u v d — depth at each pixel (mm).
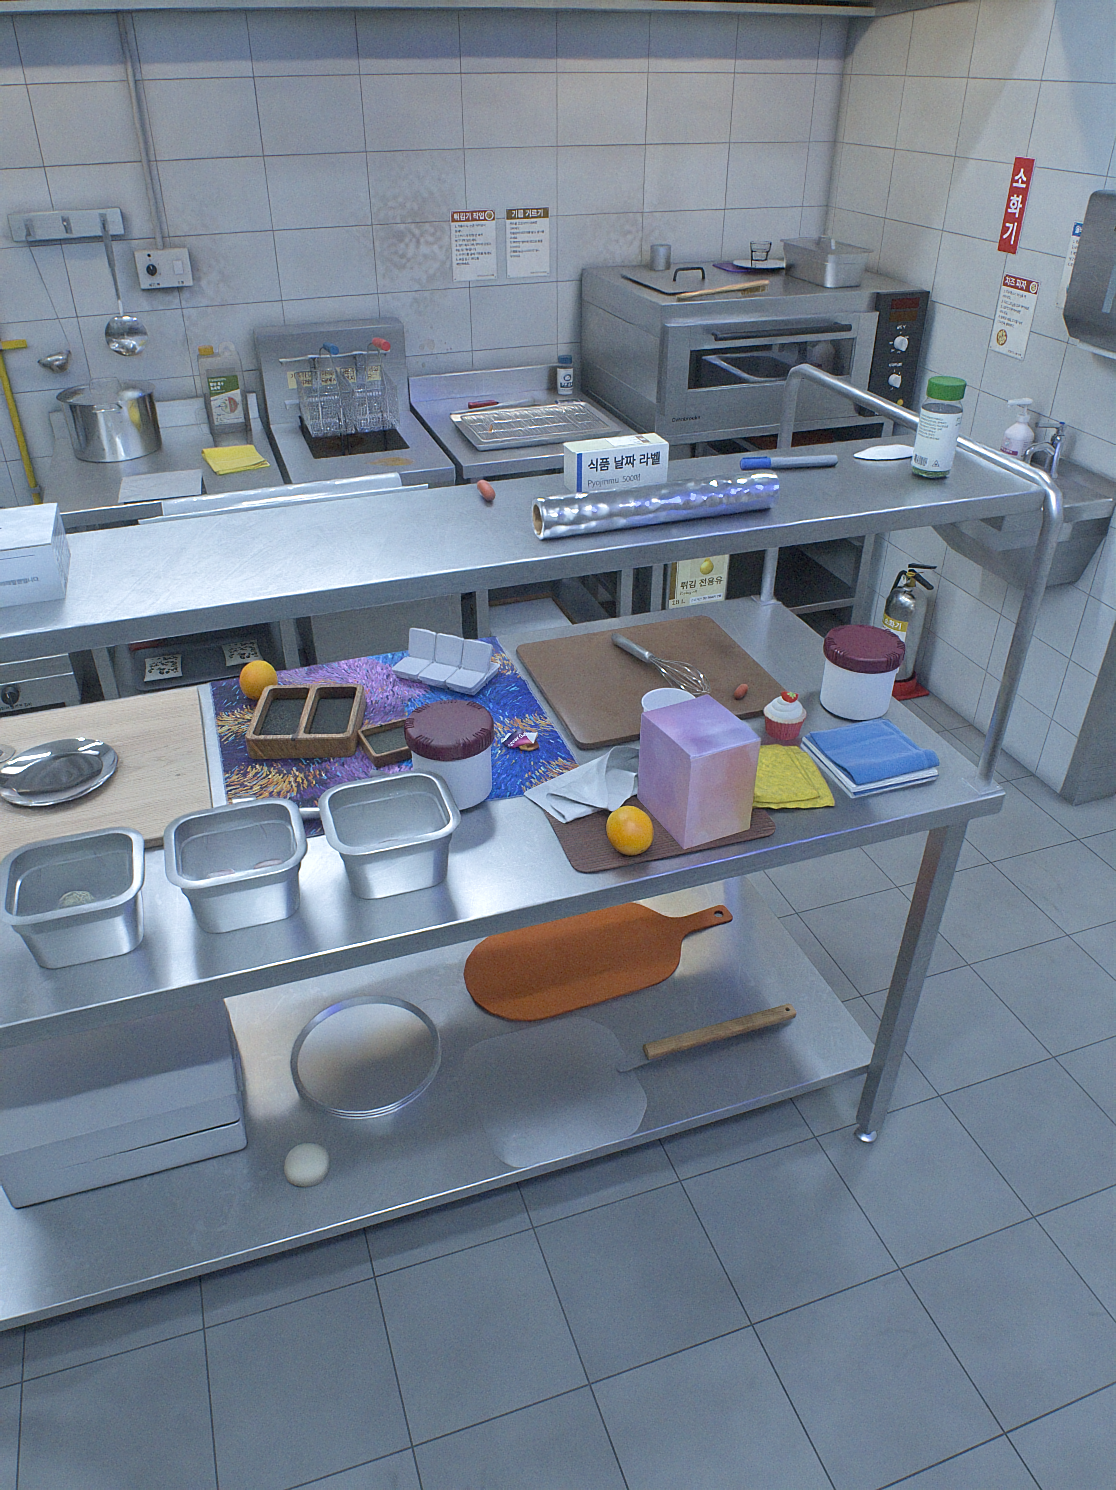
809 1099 2178
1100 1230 1920
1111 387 2621
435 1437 1634
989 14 2743
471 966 2214
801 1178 2022
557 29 3044
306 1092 1925
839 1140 2093
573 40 3073
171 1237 1707
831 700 1766
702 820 1456
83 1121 1715
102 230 2876
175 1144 1784
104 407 2873
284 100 2917
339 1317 1796
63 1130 1700
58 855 1340
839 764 1601
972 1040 2305
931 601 3479
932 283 3175
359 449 3356
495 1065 2005
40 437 3174
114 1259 1673
